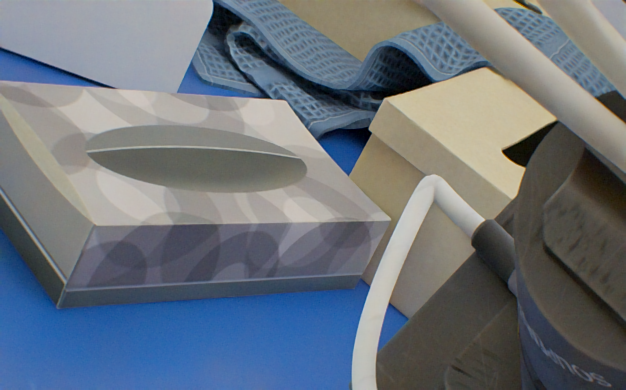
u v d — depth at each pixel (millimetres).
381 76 1139
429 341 441
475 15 222
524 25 1173
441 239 950
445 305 444
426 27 1134
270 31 1145
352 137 1148
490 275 445
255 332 871
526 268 311
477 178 929
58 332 781
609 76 243
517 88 1100
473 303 443
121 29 995
